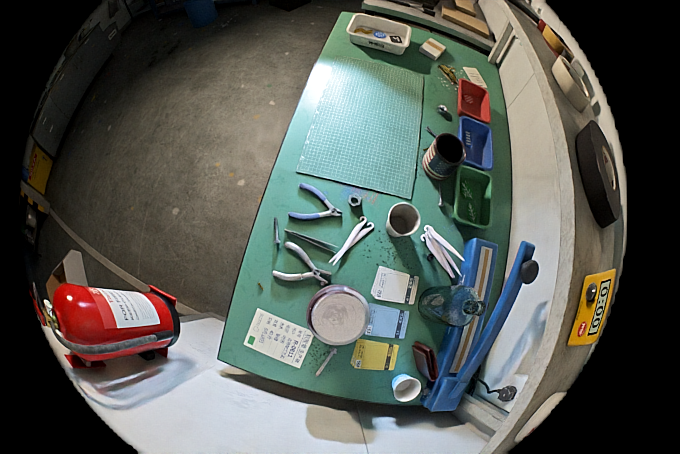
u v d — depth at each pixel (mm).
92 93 1884
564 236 197
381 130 749
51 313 170
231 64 1778
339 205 698
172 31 2007
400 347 602
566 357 148
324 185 712
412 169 717
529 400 134
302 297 642
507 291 420
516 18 300
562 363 147
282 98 1668
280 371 591
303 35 1843
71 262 1223
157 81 1791
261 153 1566
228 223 1463
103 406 156
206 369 597
